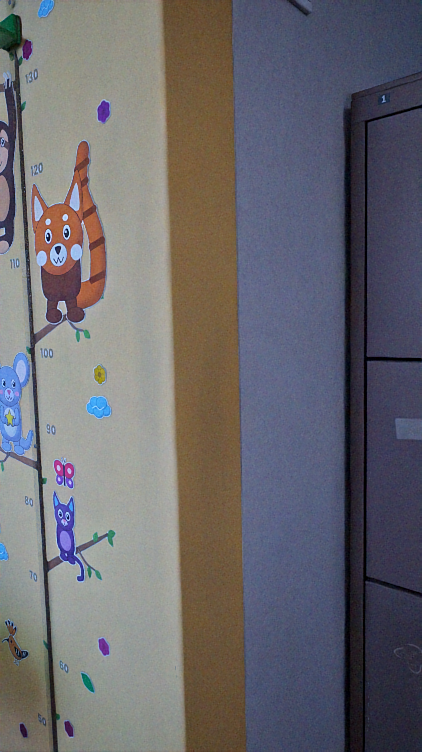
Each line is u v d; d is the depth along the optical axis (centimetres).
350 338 73.5
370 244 70.4
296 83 63.8
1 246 68.9
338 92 71.0
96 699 64.3
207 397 55.0
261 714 64.6
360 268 71.6
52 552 67.8
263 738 65.2
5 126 65.8
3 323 70.6
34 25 60.2
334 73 70.1
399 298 68.6
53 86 59.0
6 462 73.4
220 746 59.3
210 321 54.8
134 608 58.0
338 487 76.2
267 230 60.9
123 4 50.8
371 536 74.2
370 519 74.1
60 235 60.4
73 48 56.2
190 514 53.9
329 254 71.3
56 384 63.8
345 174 73.5
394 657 73.4
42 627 71.1
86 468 61.4
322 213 69.5
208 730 57.7
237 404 58.7
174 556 53.1
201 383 54.2
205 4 52.1
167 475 52.7
